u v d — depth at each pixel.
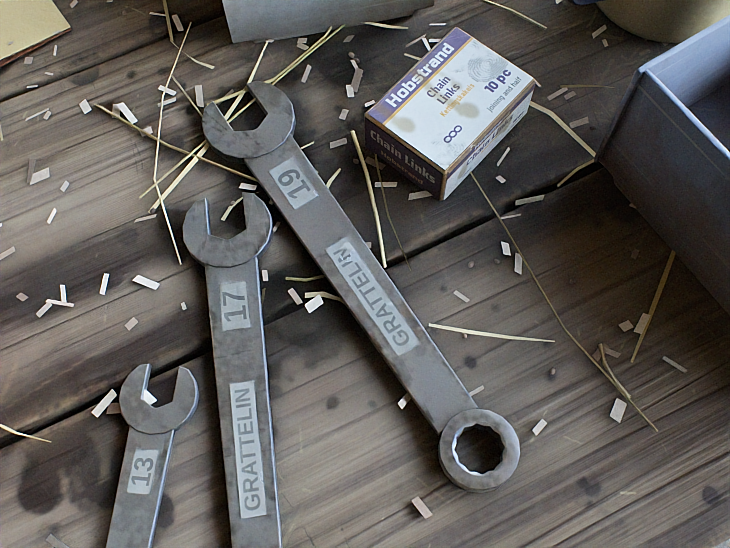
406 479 0.332
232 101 0.407
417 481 0.331
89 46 0.423
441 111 0.369
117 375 0.350
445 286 0.366
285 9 0.402
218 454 0.336
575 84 0.410
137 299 0.364
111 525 0.320
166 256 0.373
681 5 0.390
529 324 0.359
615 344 0.355
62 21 0.425
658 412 0.342
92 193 0.387
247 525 0.318
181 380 0.343
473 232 0.377
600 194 0.385
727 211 0.322
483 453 0.336
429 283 0.367
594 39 0.421
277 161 0.386
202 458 0.336
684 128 0.318
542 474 0.332
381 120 0.368
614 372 0.349
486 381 0.348
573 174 0.392
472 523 0.325
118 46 0.423
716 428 0.339
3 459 0.336
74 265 0.371
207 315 0.361
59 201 0.385
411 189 0.386
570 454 0.335
